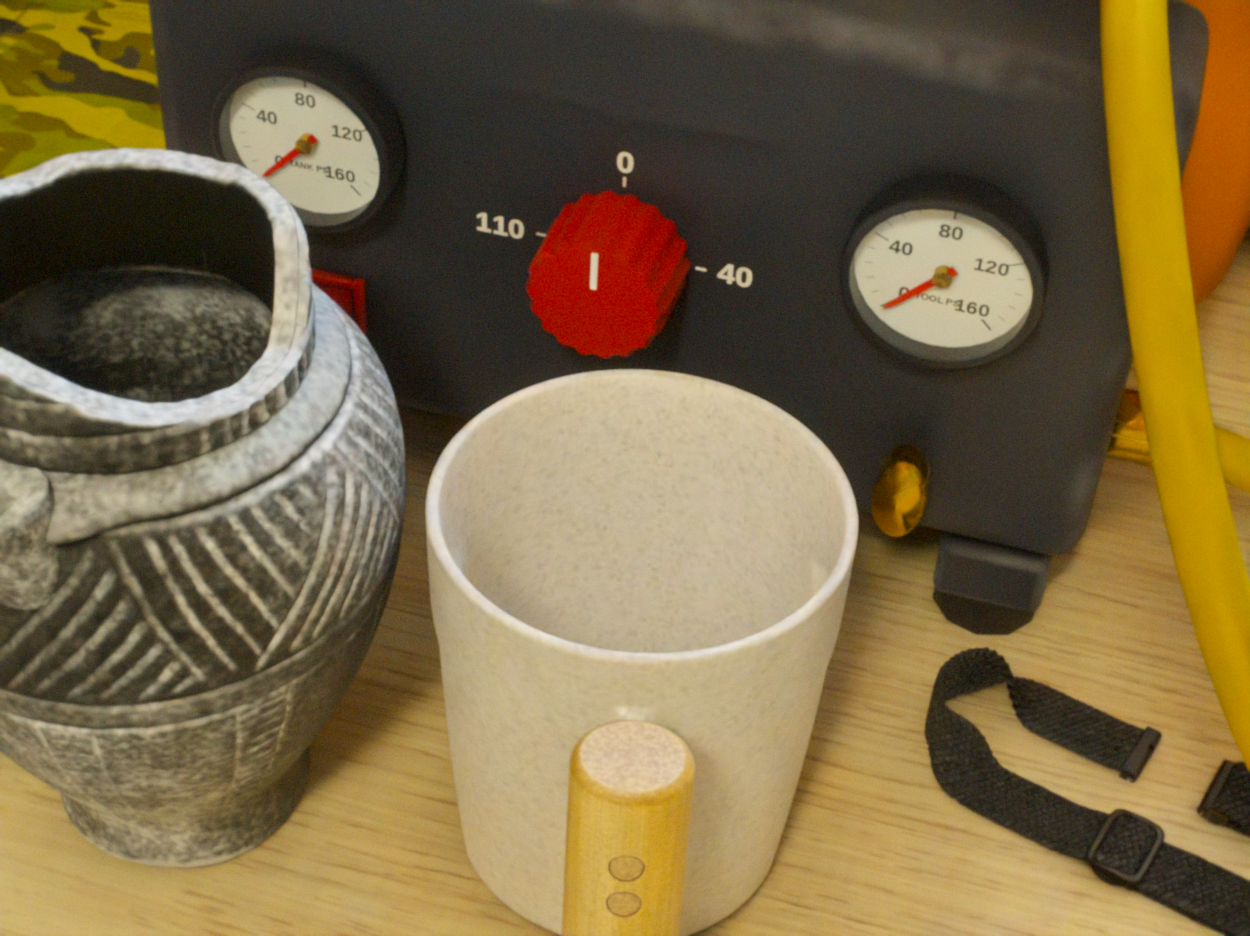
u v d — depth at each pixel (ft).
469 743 1.331
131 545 1.148
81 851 1.462
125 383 1.448
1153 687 1.641
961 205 1.357
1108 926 1.459
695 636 1.541
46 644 1.173
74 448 1.134
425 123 1.490
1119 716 1.615
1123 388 1.492
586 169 1.476
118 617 1.162
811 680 1.291
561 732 1.249
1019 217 1.373
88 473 1.148
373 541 1.262
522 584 1.485
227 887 1.445
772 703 1.262
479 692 1.276
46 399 1.114
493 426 1.362
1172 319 1.108
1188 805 1.549
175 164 1.268
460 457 1.336
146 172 1.271
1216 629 1.149
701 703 1.225
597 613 1.539
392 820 1.499
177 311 1.413
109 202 1.284
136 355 1.436
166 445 1.147
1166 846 1.502
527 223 1.524
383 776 1.531
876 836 1.511
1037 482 1.545
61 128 2.170
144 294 1.398
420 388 1.670
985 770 1.550
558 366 1.610
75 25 2.339
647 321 1.460
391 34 1.447
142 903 1.430
